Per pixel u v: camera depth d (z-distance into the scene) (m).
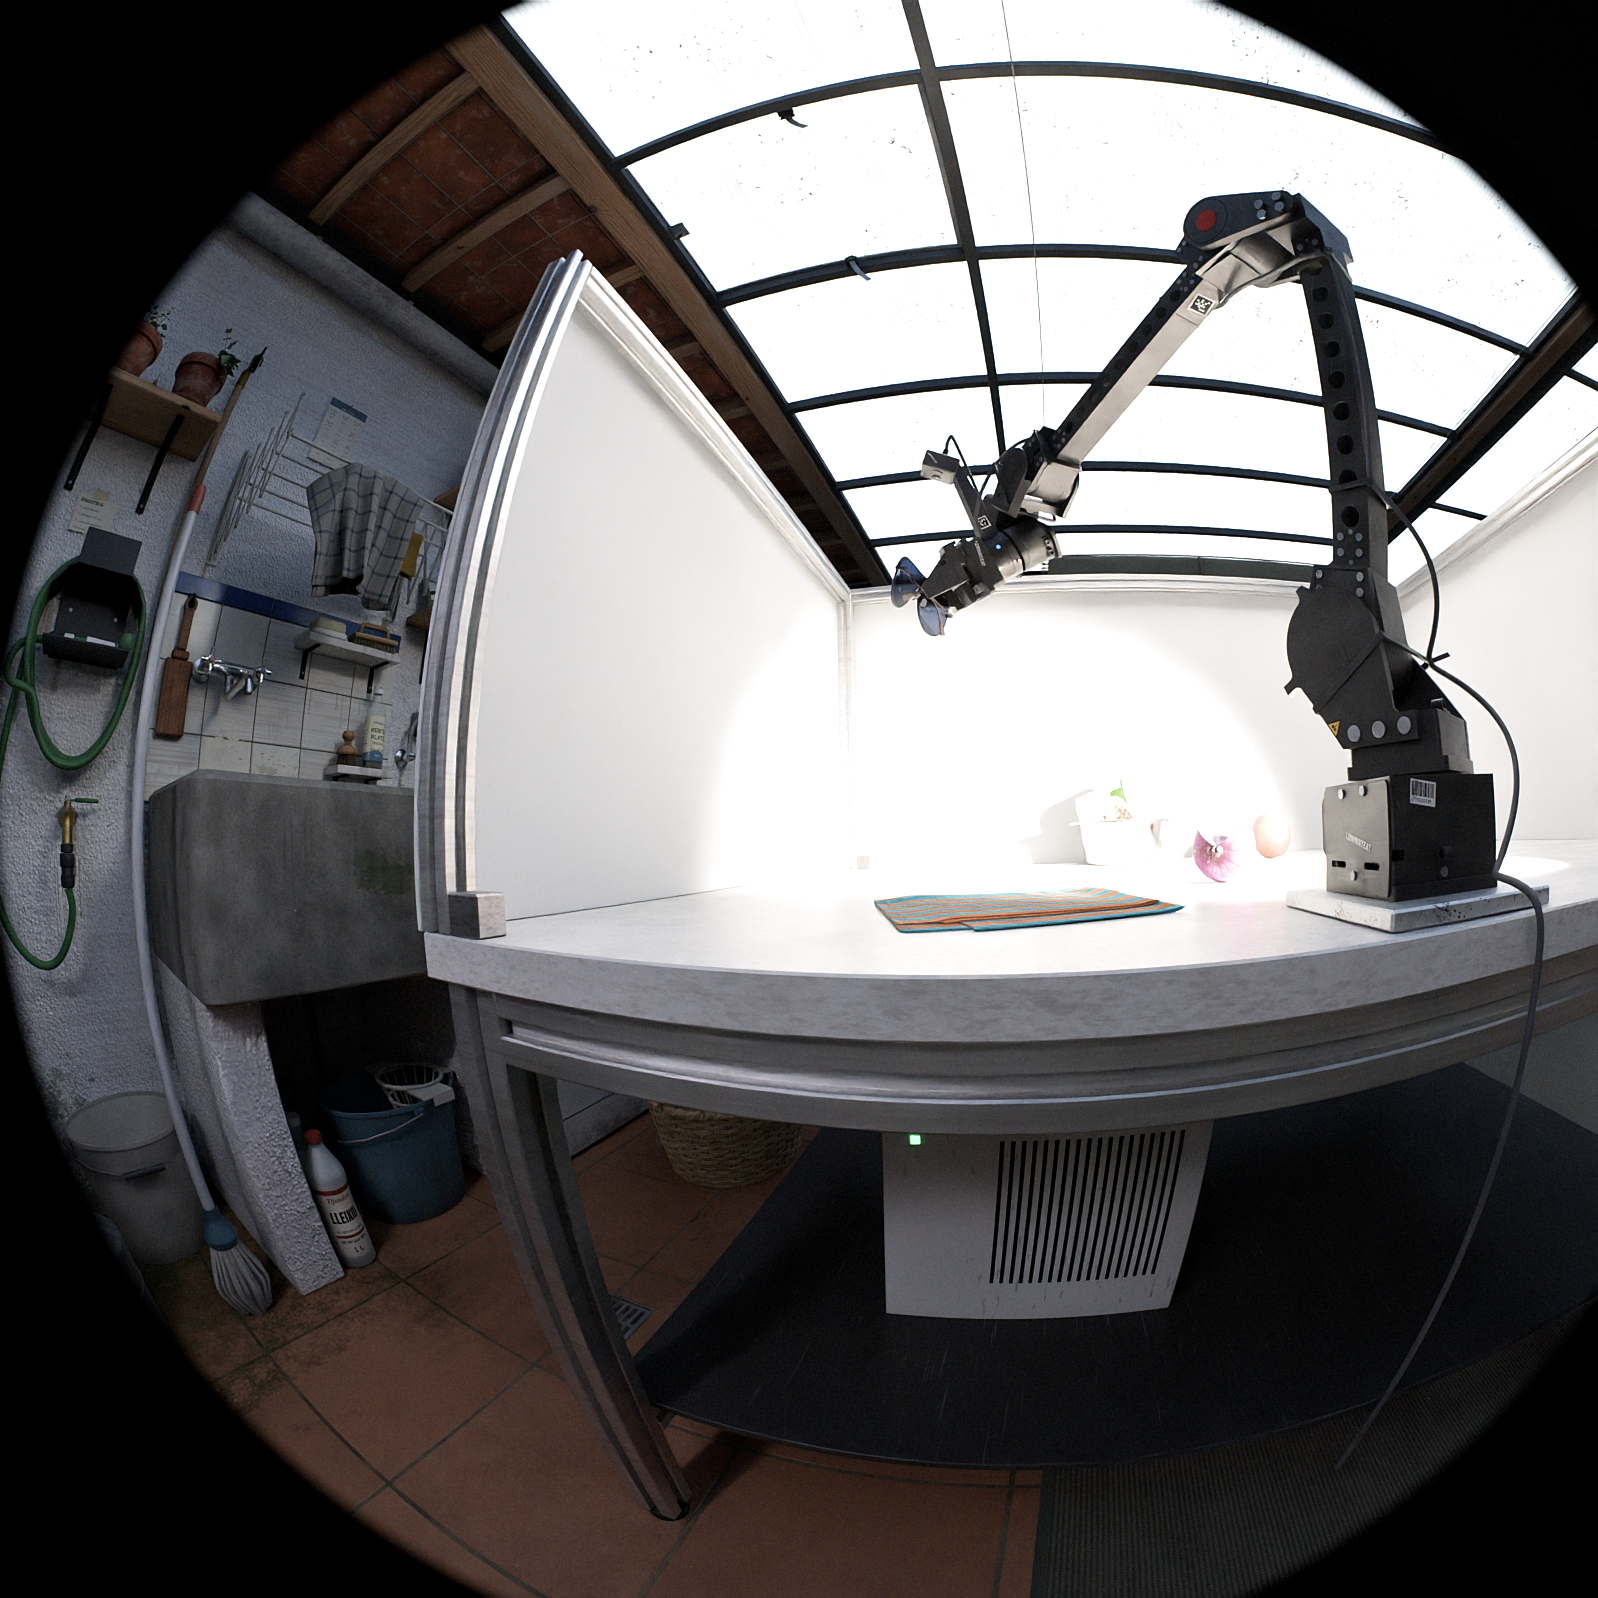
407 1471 0.225
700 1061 0.297
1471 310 0.756
